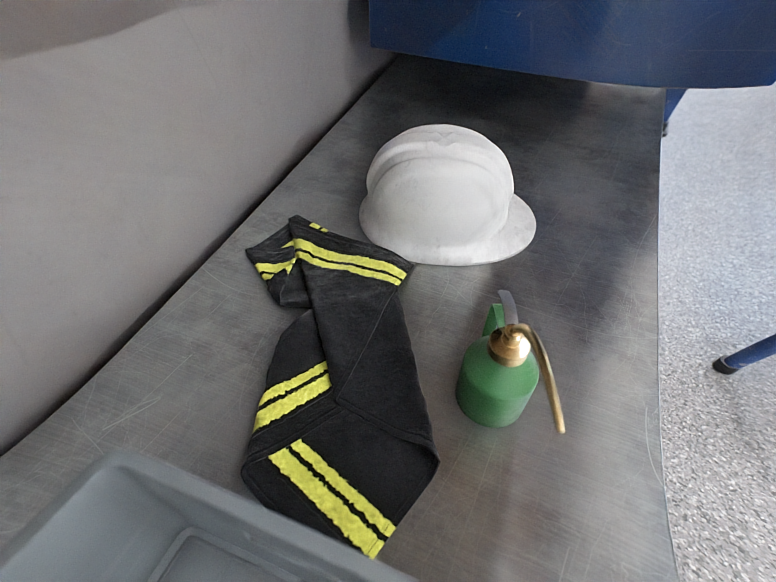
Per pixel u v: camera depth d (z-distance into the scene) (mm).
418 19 820
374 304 571
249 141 720
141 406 504
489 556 408
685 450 680
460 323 582
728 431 703
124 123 507
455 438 480
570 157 842
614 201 753
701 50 720
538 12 747
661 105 964
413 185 603
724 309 858
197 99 594
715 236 992
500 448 473
